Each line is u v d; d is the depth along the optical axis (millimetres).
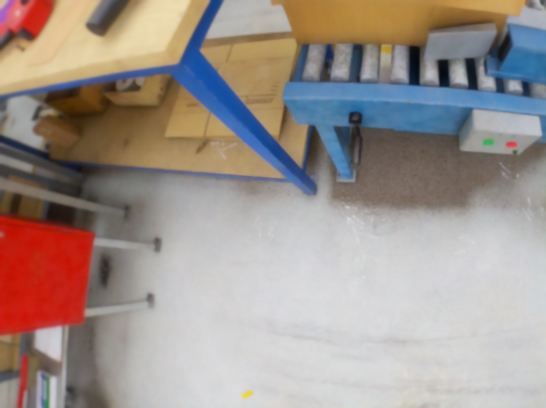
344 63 512
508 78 481
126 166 929
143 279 976
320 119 585
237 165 885
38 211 863
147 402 800
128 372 839
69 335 876
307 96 504
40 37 292
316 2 384
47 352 643
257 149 603
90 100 909
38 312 448
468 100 490
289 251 1009
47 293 485
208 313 936
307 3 423
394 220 1032
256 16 1397
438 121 554
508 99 490
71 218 1070
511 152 560
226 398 827
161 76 956
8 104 1411
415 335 901
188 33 276
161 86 968
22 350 682
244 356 885
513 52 412
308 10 439
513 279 944
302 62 570
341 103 515
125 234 1039
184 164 895
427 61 507
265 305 947
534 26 538
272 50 1004
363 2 418
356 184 1079
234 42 1059
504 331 886
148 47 246
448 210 1035
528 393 799
